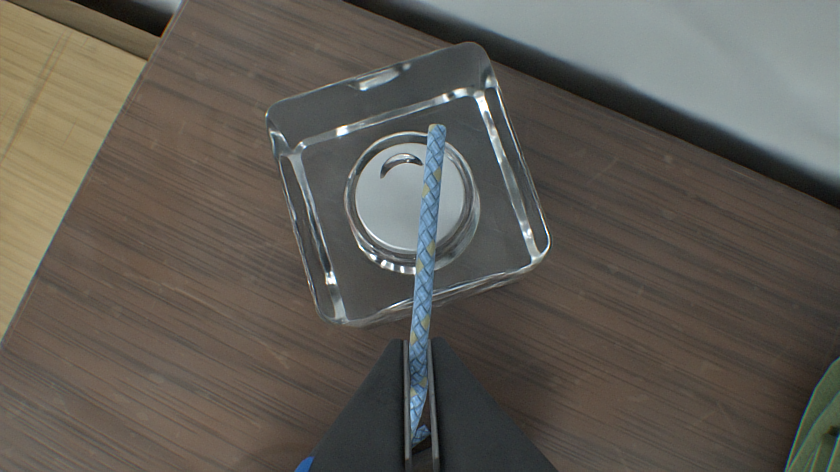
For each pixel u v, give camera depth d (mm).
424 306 162
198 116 281
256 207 273
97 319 269
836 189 282
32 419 263
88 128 408
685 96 269
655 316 256
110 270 272
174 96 283
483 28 293
